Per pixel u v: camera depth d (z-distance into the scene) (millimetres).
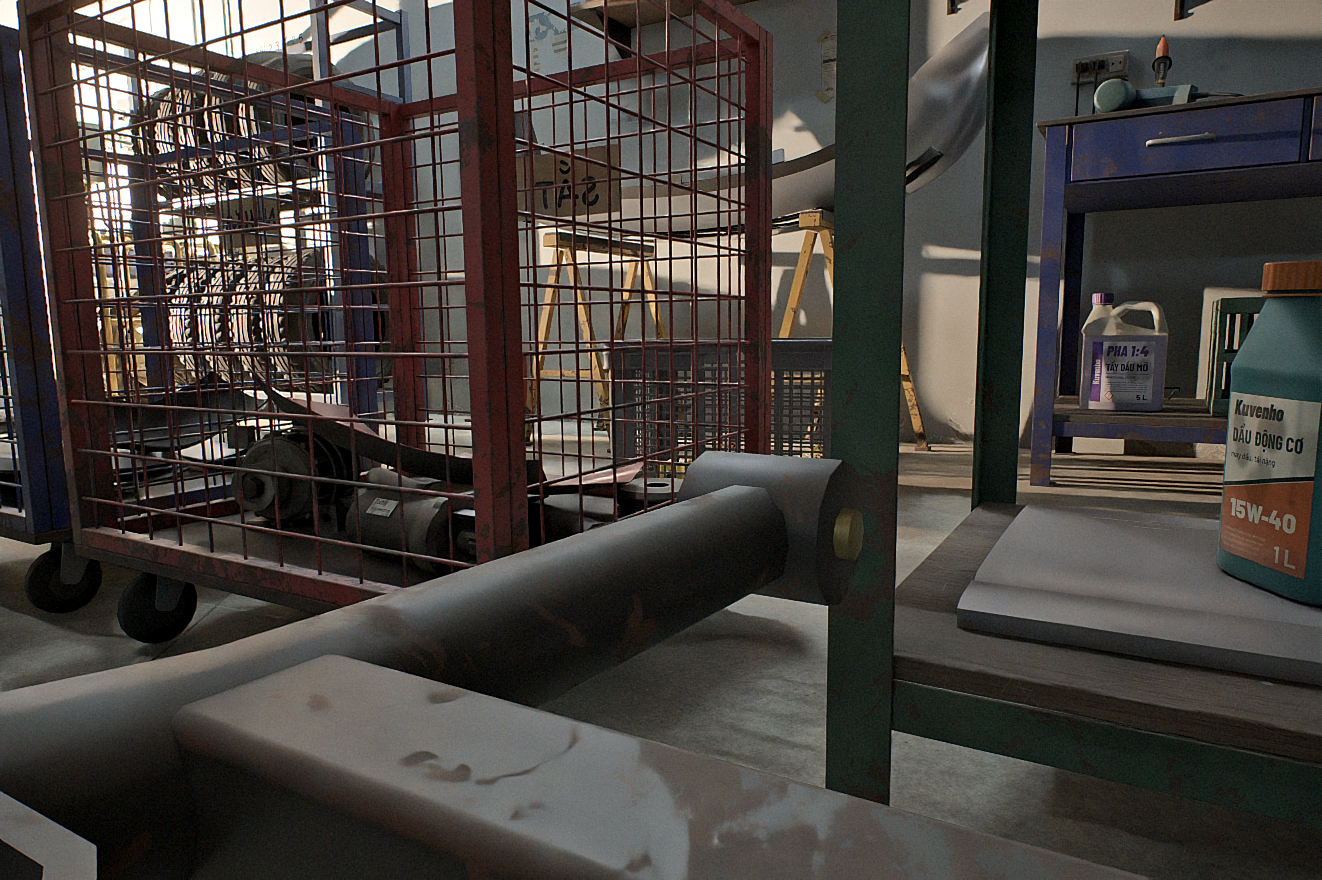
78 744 154
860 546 388
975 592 629
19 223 1078
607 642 264
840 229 540
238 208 1732
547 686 245
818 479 368
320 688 177
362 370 1554
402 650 207
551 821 128
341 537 1077
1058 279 1987
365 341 1556
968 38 2100
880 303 533
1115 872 115
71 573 1199
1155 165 1855
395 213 715
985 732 536
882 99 517
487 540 701
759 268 1123
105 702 162
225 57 1171
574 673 255
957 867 116
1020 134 981
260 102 1350
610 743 152
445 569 867
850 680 574
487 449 689
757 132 1099
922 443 2657
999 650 567
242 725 161
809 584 365
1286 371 584
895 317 529
